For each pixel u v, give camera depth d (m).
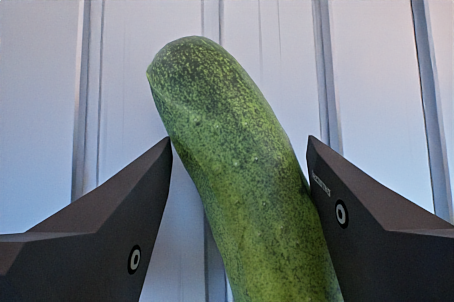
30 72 0.142
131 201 0.090
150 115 0.146
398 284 0.070
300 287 0.103
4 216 0.132
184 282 0.138
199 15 0.157
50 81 0.142
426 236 0.060
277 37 0.161
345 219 0.093
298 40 0.162
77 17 0.148
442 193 0.166
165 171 0.116
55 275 0.060
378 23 0.170
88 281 0.072
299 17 0.164
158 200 0.111
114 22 0.150
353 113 0.161
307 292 0.102
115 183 0.093
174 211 0.142
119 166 0.141
